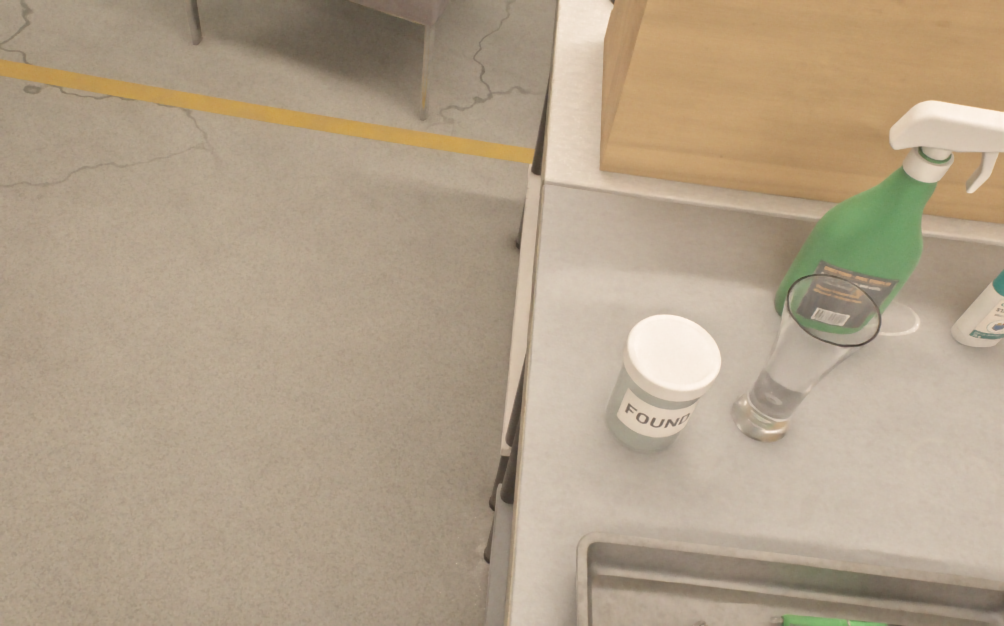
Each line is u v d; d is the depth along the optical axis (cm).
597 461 79.6
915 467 83.5
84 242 202.2
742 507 78.6
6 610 153.3
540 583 72.1
